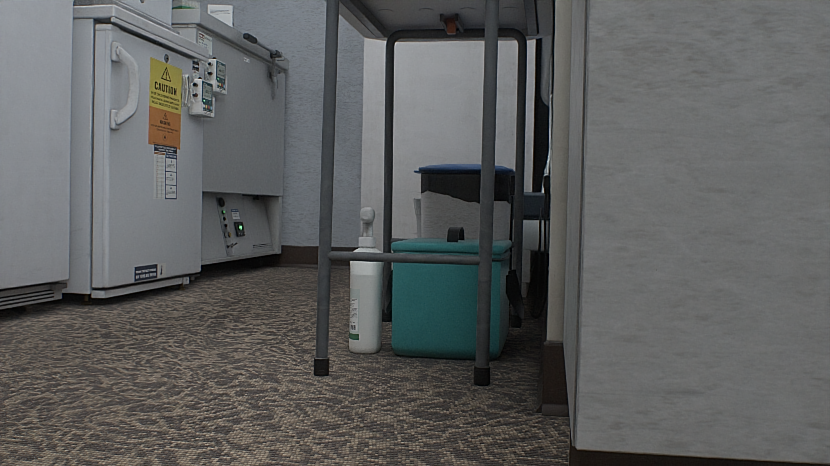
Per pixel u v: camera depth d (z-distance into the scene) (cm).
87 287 213.9
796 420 57.3
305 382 129.1
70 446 91.6
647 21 58.3
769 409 57.6
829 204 56.5
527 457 92.1
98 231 213.2
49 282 198.3
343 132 367.7
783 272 57.2
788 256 57.1
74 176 213.6
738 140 57.4
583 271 59.6
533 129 261.3
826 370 56.9
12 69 181.1
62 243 202.6
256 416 107.4
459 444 96.7
